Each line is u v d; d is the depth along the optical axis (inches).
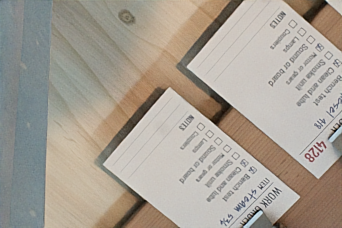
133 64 25.86
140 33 25.50
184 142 25.47
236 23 24.02
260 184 25.52
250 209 25.85
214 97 25.78
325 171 25.05
